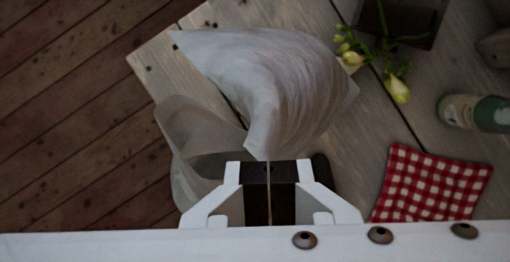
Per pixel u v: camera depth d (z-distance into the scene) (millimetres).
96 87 1492
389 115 609
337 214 123
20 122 1516
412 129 612
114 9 1460
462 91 601
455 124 559
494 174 611
